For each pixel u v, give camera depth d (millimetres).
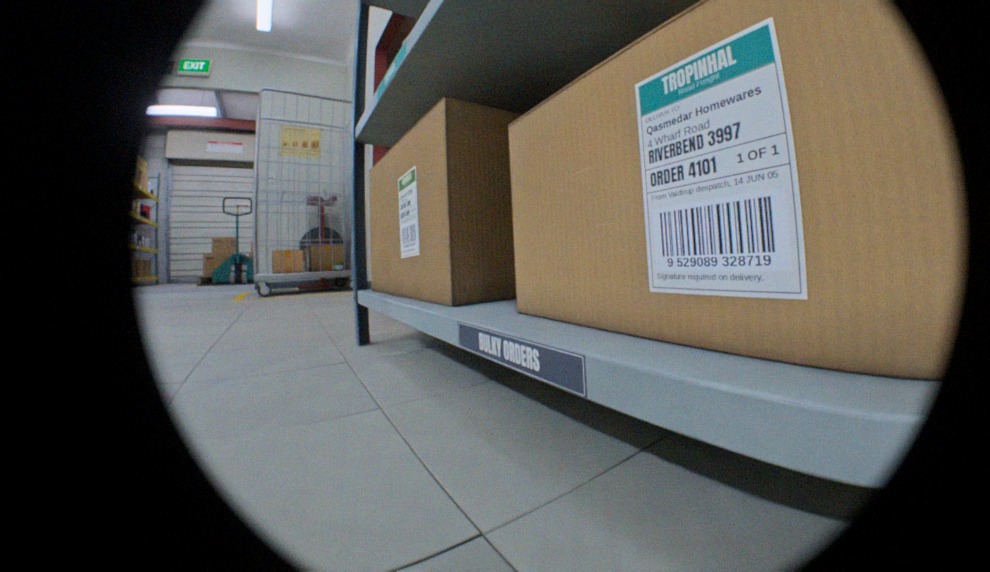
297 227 3653
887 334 139
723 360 194
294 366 691
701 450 341
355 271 875
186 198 5891
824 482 258
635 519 251
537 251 370
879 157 141
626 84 266
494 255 534
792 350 174
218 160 6079
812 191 166
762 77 183
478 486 304
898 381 132
